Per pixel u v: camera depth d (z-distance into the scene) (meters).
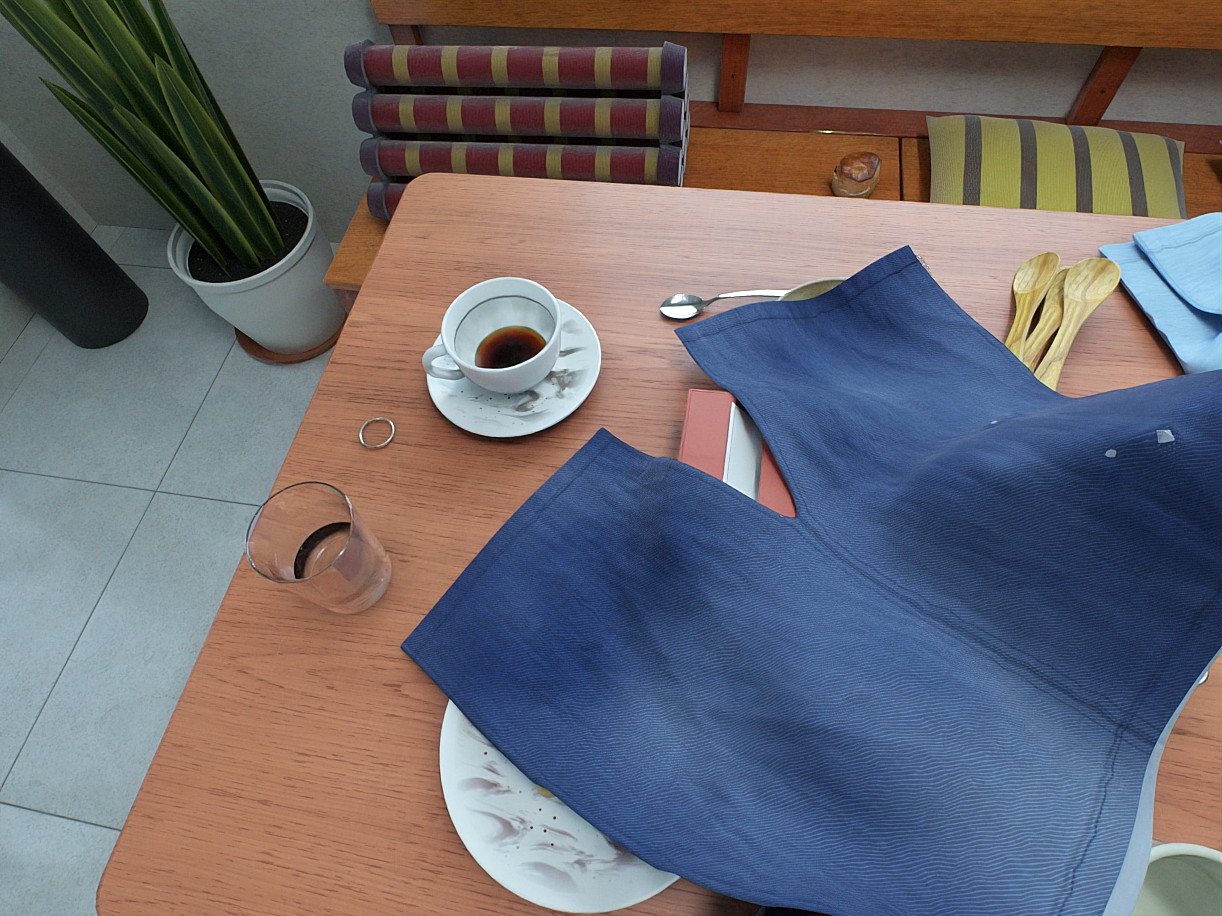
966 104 1.193
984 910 0.331
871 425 0.506
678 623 0.448
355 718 0.486
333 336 1.629
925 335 0.573
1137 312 0.597
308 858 0.446
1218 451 0.336
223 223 1.319
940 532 0.428
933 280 0.588
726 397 0.517
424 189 0.739
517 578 0.511
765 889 0.328
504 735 0.439
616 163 1.047
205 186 1.281
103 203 1.810
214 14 1.290
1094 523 0.374
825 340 0.598
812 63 1.178
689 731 0.422
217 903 0.438
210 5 1.275
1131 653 0.392
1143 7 0.977
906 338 0.579
